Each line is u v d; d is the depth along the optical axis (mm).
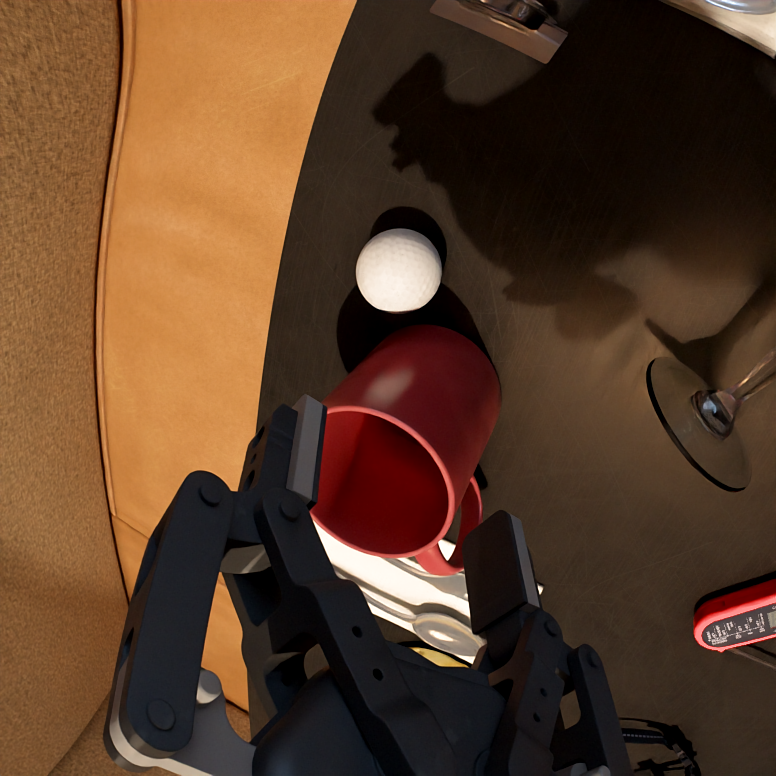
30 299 559
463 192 280
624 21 216
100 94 517
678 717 448
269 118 562
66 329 672
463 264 300
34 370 619
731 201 252
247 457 144
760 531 340
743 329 283
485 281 302
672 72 225
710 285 276
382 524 298
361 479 316
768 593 343
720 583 367
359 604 113
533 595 173
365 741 98
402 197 288
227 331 721
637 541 364
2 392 559
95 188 601
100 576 982
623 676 432
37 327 595
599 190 265
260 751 85
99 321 762
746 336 284
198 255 674
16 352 565
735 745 458
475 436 283
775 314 274
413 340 300
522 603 169
